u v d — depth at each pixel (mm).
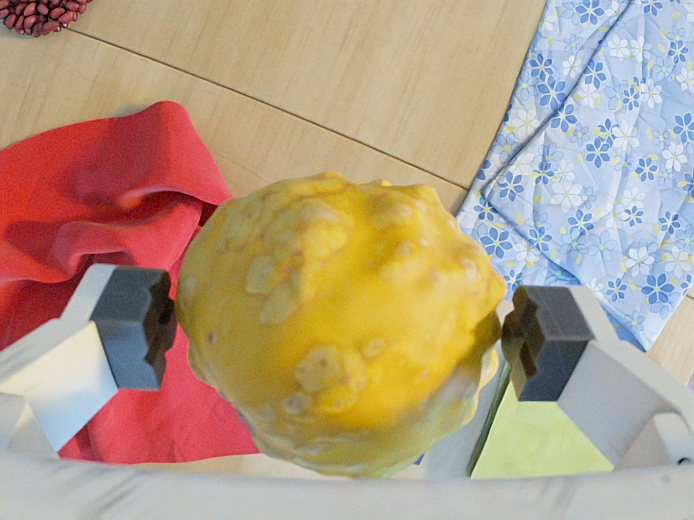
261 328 75
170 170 313
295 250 77
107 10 338
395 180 355
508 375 363
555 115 349
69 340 76
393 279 80
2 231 341
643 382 77
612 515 50
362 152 353
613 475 56
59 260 327
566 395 93
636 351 83
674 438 67
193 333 88
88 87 344
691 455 65
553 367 90
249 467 377
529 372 92
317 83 347
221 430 372
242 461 377
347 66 346
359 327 76
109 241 302
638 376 78
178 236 321
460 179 356
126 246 299
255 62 344
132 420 361
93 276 89
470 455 379
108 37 340
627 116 350
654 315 357
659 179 355
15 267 319
